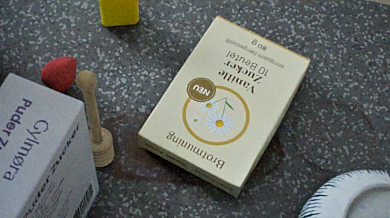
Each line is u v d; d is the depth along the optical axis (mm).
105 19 526
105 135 461
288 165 489
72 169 383
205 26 542
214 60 502
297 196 478
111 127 494
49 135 345
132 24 539
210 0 555
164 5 550
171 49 530
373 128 507
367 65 534
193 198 472
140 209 466
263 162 488
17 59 517
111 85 511
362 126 508
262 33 543
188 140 469
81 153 388
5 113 349
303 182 483
